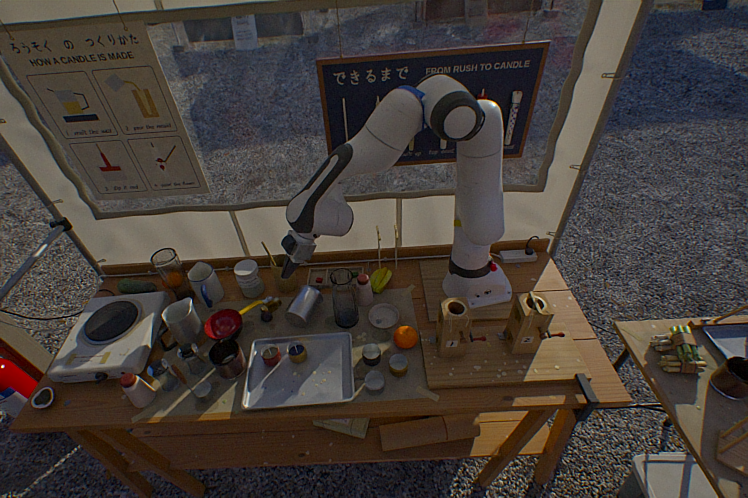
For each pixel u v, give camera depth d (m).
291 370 1.121
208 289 1.285
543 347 1.098
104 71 1.039
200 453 1.449
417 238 1.490
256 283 1.301
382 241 1.504
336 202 0.998
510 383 1.034
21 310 2.479
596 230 2.648
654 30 5.897
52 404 1.081
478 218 0.968
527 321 0.984
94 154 1.206
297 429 1.489
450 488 1.566
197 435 1.500
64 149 1.194
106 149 1.195
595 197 2.925
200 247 1.520
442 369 1.070
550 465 1.399
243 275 1.261
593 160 3.313
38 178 1.271
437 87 0.817
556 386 1.029
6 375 1.520
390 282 1.351
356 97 1.085
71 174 1.276
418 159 1.222
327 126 1.143
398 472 1.630
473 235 0.986
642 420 1.707
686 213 2.709
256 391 1.080
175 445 1.477
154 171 1.250
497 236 0.978
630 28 0.989
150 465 1.344
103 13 0.980
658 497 1.282
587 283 2.304
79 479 1.696
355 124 1.140
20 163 1.205
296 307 1.190
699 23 5.954
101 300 1.295
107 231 1.444
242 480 1.645
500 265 1.373
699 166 3.125
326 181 0.887
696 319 1.265
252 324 1.257
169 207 1.388
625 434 1.663
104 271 1.457
